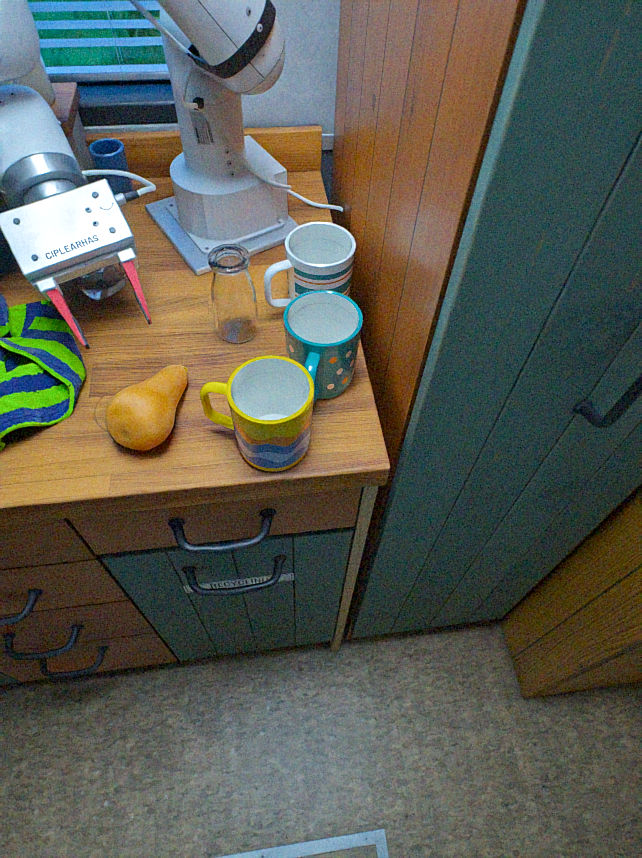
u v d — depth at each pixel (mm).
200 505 641
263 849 1114
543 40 283
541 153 334
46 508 557
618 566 884
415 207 486
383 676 1307
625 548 862
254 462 563
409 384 559
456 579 1000
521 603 1252
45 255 545
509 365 502
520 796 1181
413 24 448
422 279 485
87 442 589
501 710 1274
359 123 677
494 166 338
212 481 567
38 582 760
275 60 547
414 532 794
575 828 1153
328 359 569
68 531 650
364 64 624
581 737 1249
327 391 615
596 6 274
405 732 1242
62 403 611
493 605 1183
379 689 1291
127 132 821
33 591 774
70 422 602
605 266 418
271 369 553
